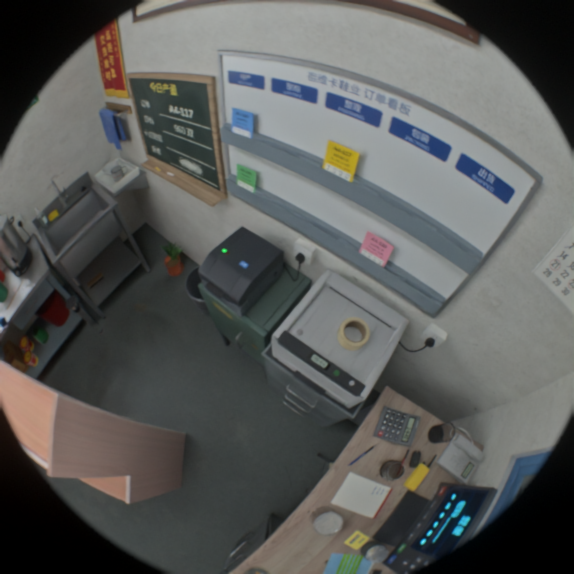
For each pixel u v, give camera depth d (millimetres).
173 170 1416
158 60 853
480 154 484
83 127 1382
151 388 1734
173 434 1375
